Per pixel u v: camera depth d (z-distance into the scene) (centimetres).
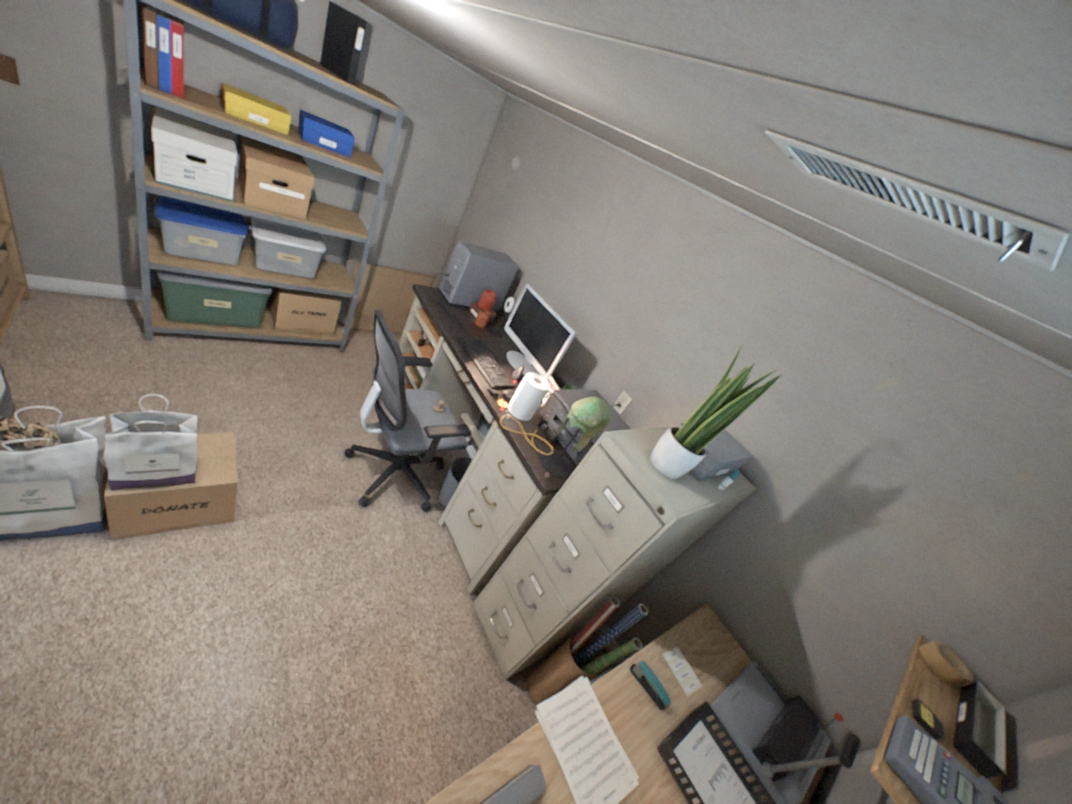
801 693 156.3
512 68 138.9
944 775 82.6
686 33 36.7
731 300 176.8
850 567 144.9
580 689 128.3
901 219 56.9
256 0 187.5
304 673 162.0
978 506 121.5
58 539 160.8
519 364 238.5
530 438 189.4
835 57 27.5
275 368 283.2
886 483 137.5
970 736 95.2
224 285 256.1
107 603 152.7
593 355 236.7
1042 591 112.4
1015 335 102.0
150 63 186.7
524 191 285.6
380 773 149.4
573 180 249.3
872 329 140.4
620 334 222.0
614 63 60.1
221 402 242.6
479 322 255.3
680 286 195.1
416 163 303.3
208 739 137.5
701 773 124.2
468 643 198.1
